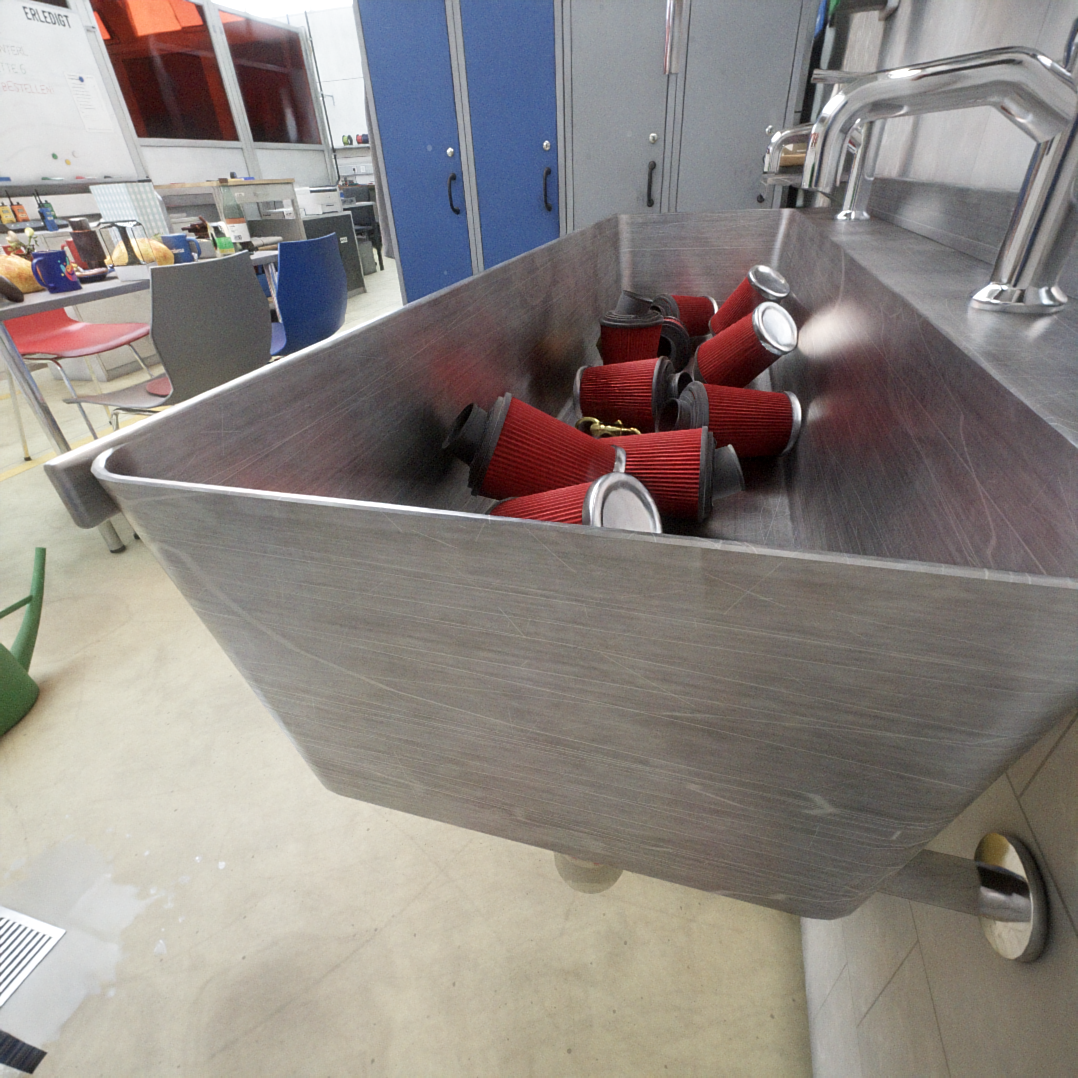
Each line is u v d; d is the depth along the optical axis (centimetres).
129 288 169.3
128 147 387.9
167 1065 74.0
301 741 28.4
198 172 447.9
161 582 165.8
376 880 92.3
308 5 853.0
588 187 164.5
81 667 137.4
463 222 179.1
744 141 149.1
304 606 20.9
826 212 95.1
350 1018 77.2
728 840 23.0
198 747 116.0
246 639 23.6
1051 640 13.3
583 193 165.7
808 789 19.4
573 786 23.8
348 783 30.1
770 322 72.7
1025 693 14.5
